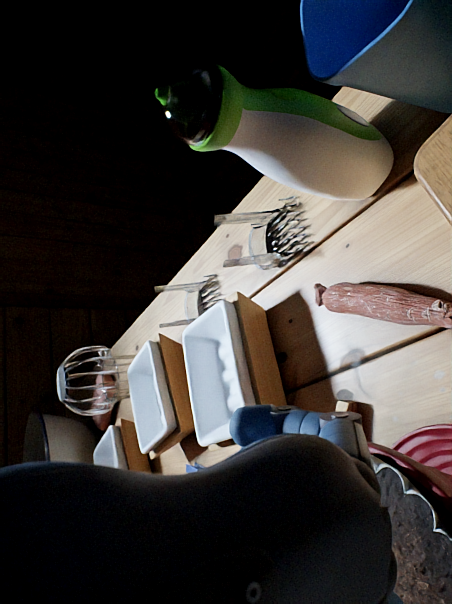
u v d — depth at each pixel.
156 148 1.846
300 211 0.352
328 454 0.083
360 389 0.295
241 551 0.063
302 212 0.350
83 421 0.912
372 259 0.289
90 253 1.462
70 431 0.752
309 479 0.076
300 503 0.072
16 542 0.052
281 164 0.241
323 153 0.239
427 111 0.258
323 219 0.329
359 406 0.295
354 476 0.083
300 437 0.086
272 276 0.381
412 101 0.220
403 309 0.247
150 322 0.615
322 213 0.330
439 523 0.153
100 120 1.729
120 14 2.513
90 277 1.415
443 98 0.218
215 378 0.404
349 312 0.286
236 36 1.776
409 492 0.160
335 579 0.072
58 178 1.518
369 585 0.078
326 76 0.204
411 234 0.265
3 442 1.089
